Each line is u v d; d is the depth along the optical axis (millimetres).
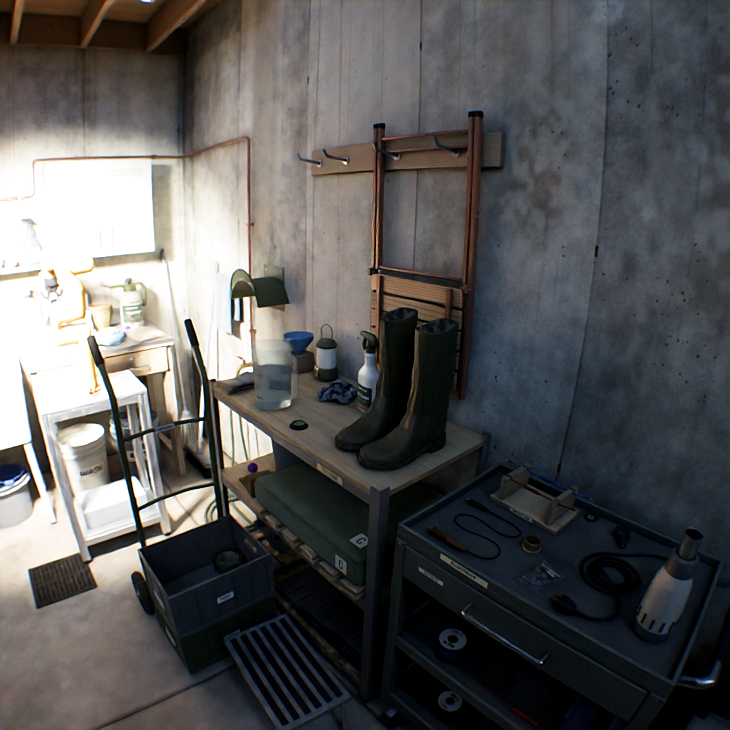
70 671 1402
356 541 1320
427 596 1669
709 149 790
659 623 691
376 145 1369
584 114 984
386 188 1541
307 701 1212
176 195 2837
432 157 1343
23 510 2192
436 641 1182
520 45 1052
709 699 939
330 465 1259
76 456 2374
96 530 2004
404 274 1564
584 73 952
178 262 2980
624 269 1009
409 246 1521
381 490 1117
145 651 1554
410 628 1230
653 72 830
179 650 1493
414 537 1041
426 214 1438
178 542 1647
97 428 2615
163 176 2741
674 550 692
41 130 2169
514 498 1179
